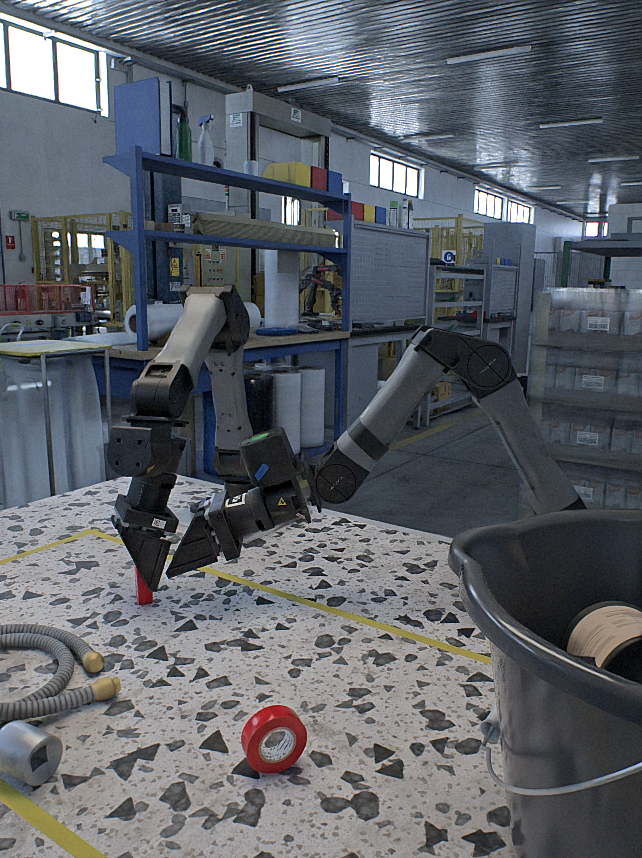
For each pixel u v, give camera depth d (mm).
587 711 391
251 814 579
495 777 458
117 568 1076
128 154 2886
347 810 586
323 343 4236
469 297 9030
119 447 852
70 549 1147
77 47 11467
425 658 831
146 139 2944
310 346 4121
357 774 630
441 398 6310
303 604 967
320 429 4407
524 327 7823
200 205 13723
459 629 903
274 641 865
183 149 3166
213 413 3658
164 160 2951
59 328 8900
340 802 595
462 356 865
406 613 946
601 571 634
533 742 443
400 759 652
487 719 565
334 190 4101
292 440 4167
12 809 577
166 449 889
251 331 3628
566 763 416
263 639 870
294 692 757
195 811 581
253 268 10081
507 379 888
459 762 648
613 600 636
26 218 10855
